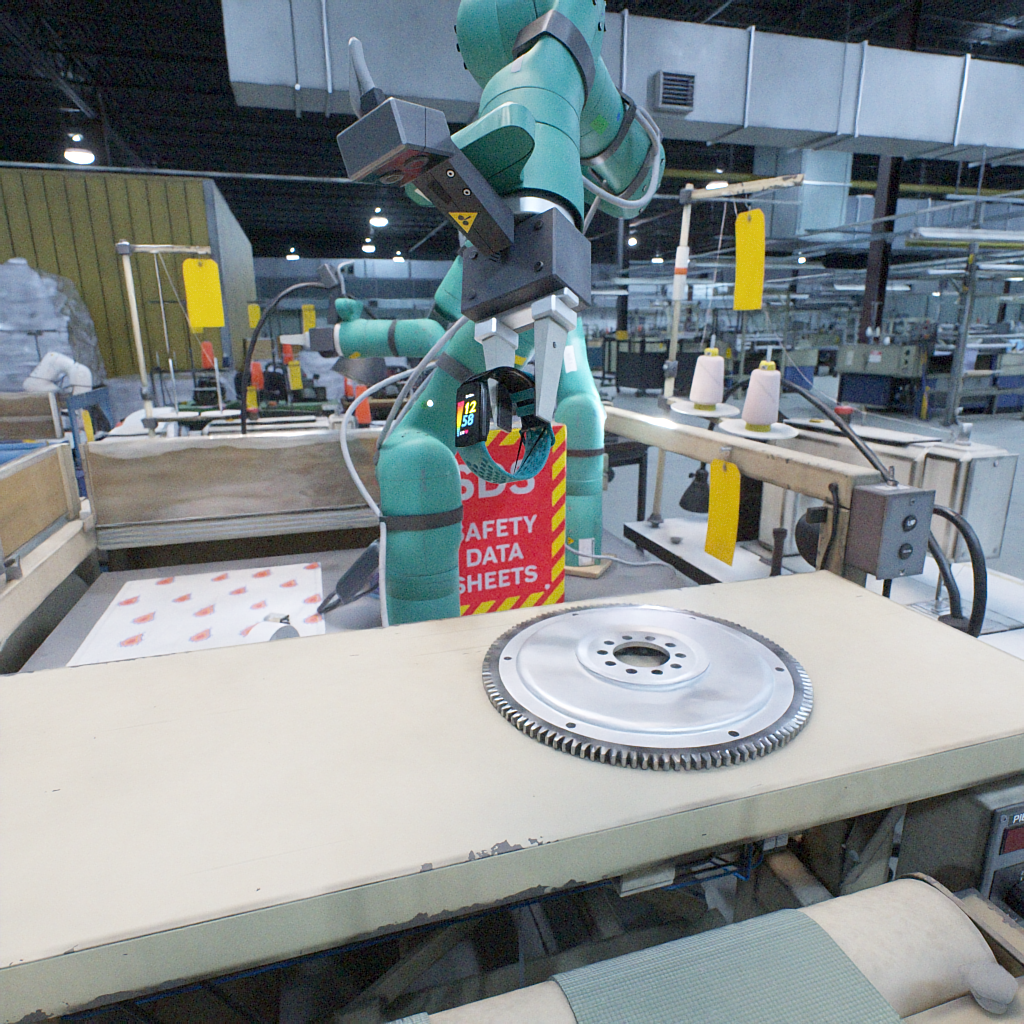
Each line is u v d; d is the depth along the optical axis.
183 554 1.573
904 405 9.943
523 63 0.438
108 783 0.457
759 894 0.903
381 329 1.279
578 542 1.306
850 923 0.393
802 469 0.887
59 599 1.309
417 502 0.758
